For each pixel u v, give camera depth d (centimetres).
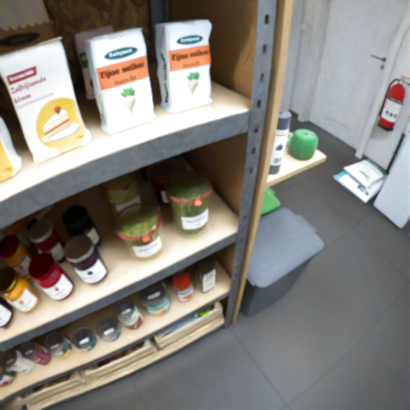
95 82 33.7
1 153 28.6
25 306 47.3
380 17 158.9
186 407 102.4
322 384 106.6
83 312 54.4
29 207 31.5
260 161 54.3
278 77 39.5
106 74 31.2
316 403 99.9
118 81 32.7
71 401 98.8
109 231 68.1
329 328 128.1
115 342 80.0
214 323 122.1
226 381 111.8
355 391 101.0
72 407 96.6
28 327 47.7
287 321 132.9
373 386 101.1
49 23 33.8
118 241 65.8
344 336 123.8
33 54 23.5
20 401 75.4
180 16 54.8
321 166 229.5
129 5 55.3
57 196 33.3
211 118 40.5
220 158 69.7
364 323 127.6
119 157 35.3
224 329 131.2
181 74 37.8
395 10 148.7
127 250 63.8
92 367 98.7
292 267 101.6
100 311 87.8
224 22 43.2
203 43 36.4
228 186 72.3
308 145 64.9
